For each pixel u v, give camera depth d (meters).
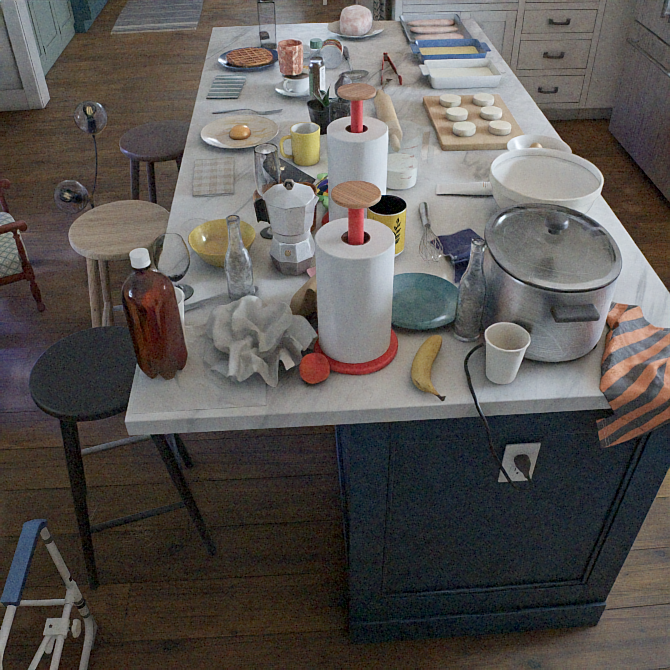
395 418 1.263
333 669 1.808
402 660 1.822
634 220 3.441
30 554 1.475
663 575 1.987
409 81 2.405
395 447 1.381
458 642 1.856
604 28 3.924
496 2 3.806
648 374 1.269
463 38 2.722
